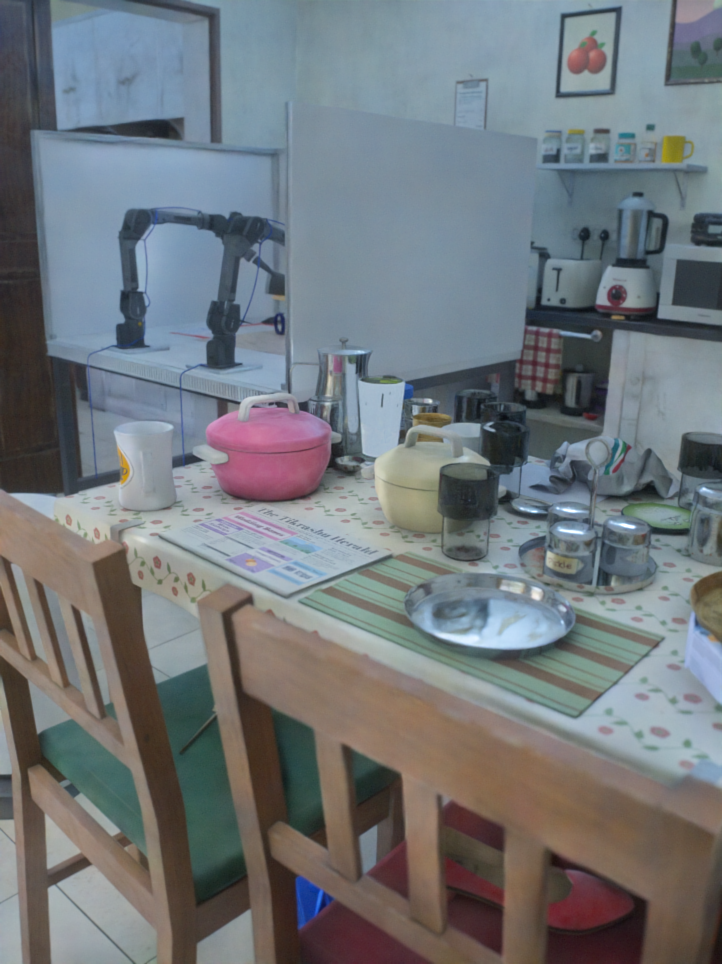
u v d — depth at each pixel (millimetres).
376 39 3914
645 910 952
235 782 784
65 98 4882
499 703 809
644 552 1077
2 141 3137
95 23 4543
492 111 3601
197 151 3260
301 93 4292
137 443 1246
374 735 628
